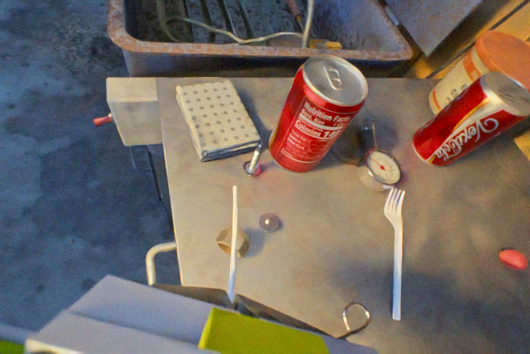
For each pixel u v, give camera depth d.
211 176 0.290
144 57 0.372
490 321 0.289
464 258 0.319
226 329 0.055
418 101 0.447
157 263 1.041
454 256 0.317
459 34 0.550
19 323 0.862
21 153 1.111
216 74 0.431
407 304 0.275
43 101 1.245
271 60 0.435
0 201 1.011
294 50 0.430
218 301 0.105
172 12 0.644
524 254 0.345
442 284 0.296
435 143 0.352
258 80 0.378
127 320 0.064
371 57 0.475
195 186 0.280
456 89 0.399
